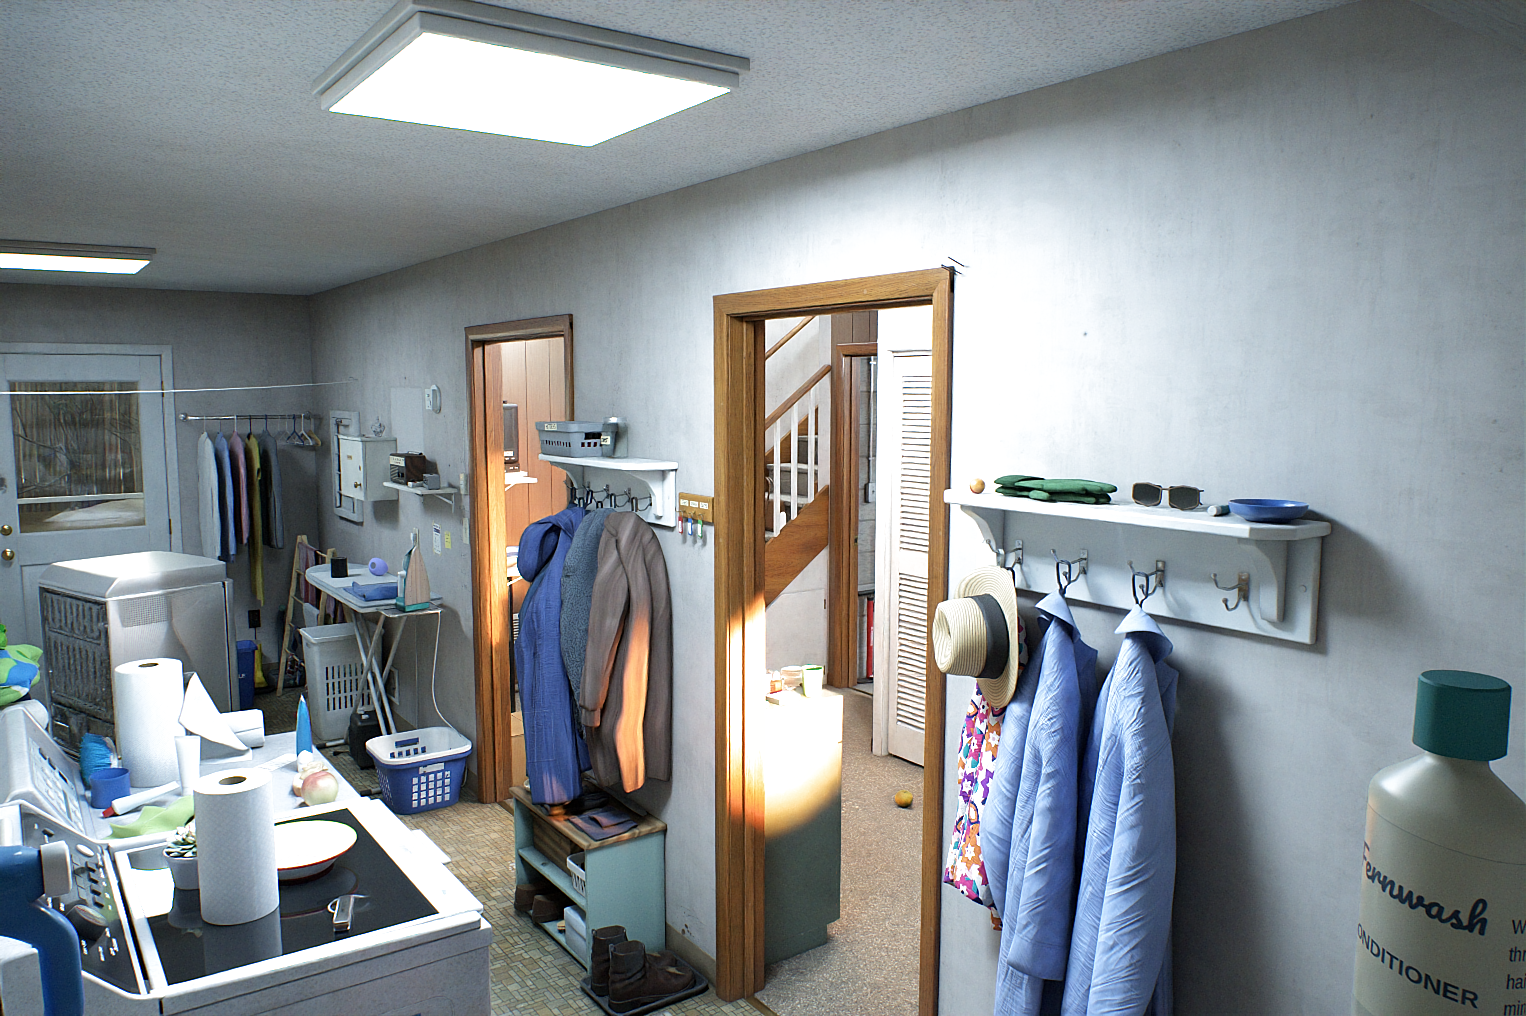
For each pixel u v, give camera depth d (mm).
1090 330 2086
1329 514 1732
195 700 2657
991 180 2262
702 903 3401
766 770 3439
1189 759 1967
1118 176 2012
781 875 3514
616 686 3355
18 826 1918
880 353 5339
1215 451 1889
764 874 3338
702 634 3299
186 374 6549
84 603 5175
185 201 3431
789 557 6629
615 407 3658
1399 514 1644
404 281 5358
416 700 5617
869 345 6359
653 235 3387
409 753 5035
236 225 3946
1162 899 1862
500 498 4796
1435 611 1610
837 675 6798
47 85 2100
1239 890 1900
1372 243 1651
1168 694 1925
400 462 5116
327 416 6711
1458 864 380
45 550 6204
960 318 2359
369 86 1938
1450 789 390
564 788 3492
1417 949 394
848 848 4422
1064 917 2007
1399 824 401
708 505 3195
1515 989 374
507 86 1944
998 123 2237
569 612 3438
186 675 2664
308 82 2104
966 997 2472
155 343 6437
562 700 3510
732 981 3297
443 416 5020
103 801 2414
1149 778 1862
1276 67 1754
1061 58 1953
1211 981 1956
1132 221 1994
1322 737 1763
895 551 5408
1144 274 1981
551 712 3507
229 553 6441
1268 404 1804
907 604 5381
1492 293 1521
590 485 3798
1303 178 1731
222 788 1821
